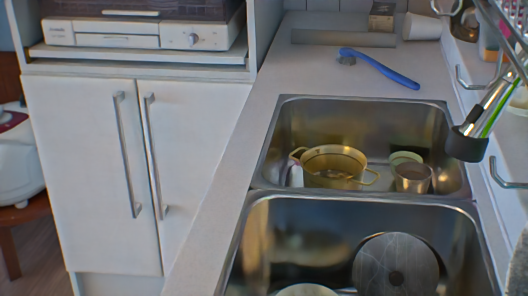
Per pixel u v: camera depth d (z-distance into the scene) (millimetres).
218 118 1463
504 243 814
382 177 1261
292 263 972
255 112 1186
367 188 1224
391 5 1630
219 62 1417
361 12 1832
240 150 1046
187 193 1578
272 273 973
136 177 1570
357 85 1312
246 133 1104
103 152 1543
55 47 1467
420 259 925
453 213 893
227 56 1413
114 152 1540
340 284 978
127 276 1806
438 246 928
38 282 1953
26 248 2110
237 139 1083
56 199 1630
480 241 818
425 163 1274
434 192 1189
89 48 1461
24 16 1451
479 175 973
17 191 1844
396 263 929
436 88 1298
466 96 1177
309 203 919
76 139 1532
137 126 1498
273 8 1646
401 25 1713
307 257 964
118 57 1436
